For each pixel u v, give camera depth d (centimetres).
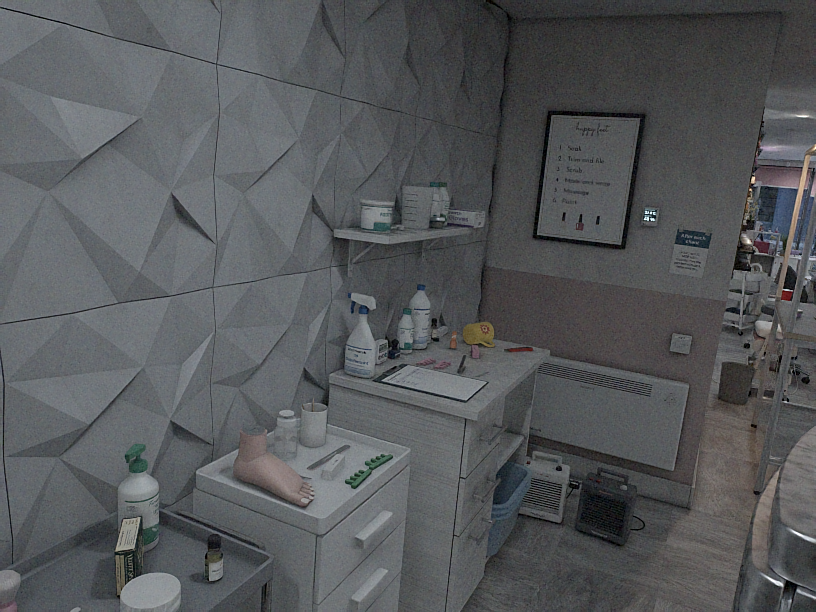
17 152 110.1
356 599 148.3
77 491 133.8
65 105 116.9
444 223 234.2
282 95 170.4
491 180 325.5
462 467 190.6
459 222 250.7
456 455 190.6
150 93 130.9
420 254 265.4
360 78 203.5
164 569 115.6
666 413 303.7
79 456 132.5
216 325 161.8
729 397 480.5
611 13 290.2
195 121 145.3
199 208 149.3
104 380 133.1
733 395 478.6
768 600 109.9
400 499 166.1
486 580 244.2
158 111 134.0
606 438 318.5
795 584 114.2
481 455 201.9
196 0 139.6
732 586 253.5
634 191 302.9
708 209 289.9
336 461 157.9
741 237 423.2
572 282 322.6
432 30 241.1
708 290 295.0
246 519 140.5
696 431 306.8
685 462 311.3
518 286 335.6
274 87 166.9
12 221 111.7
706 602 242.1
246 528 141.0
